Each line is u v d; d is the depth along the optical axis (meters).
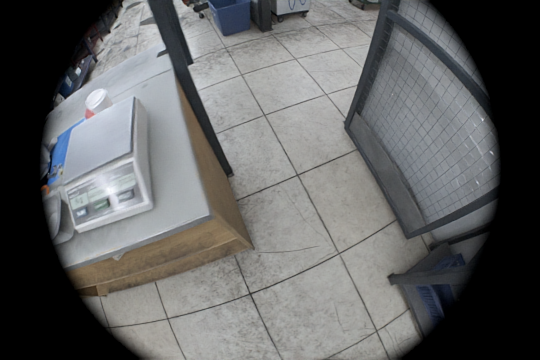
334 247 1.289
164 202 0.473
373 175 1.453
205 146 0.912
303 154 1.600
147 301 1.156
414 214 1.125
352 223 1.350
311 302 1.145
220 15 2.139
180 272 1.168
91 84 0.746
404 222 1.247
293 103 1.832
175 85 0.657
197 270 1.262
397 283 1.056
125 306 1.126
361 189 1.451
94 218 0.421
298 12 2.472
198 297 1.181
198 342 1.039
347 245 1.288
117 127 0.464
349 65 2.058
